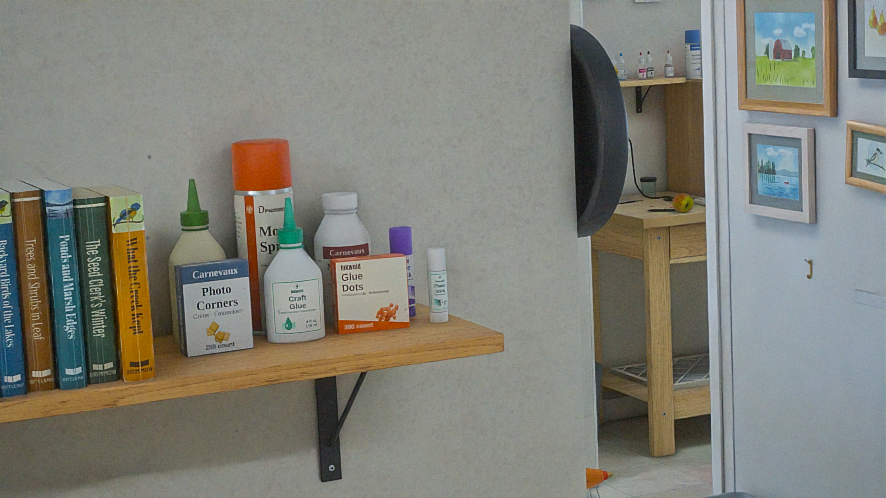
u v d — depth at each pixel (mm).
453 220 2061
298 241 1847
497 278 2094
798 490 4854
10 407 1649
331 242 1926
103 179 1884
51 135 1856
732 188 4989
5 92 1831
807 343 4743
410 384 2063
